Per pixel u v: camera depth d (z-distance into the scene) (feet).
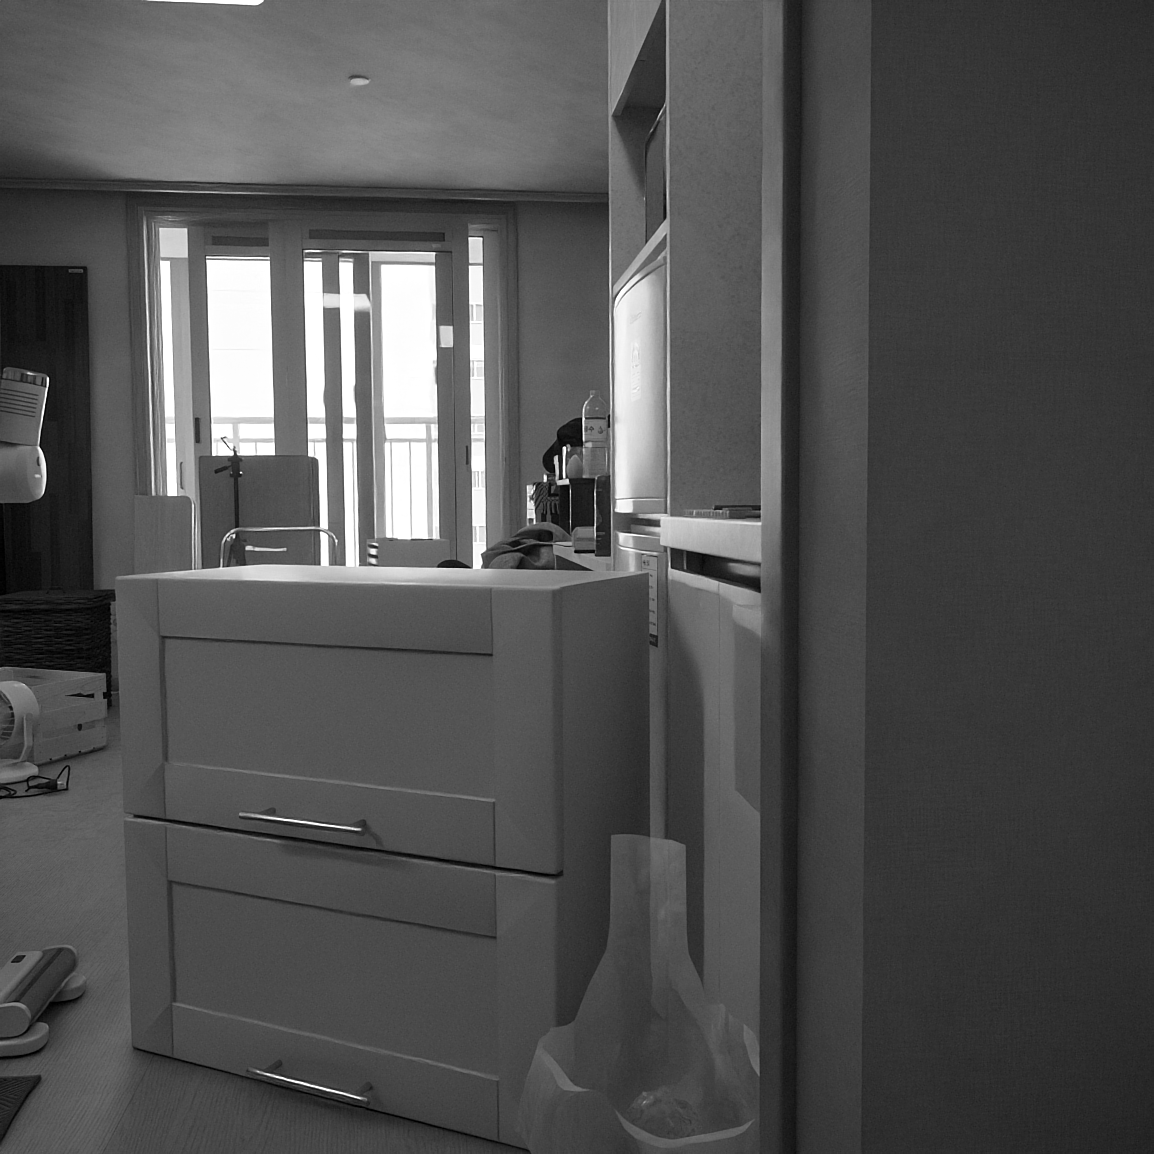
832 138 1.532
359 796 5.195
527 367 17.863
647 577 5.734
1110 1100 1.524
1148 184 1.446
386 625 5.073
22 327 16.811
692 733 5.091
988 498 1.447
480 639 4.875
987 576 1.454
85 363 16.926
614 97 7.070
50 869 8.858
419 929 5.129
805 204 1.649
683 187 5.422
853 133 1.454
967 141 1.414
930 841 1.468
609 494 8.275
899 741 1.454
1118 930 1.509
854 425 1.467
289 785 5.361
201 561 16.560
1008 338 1.437
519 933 4.887
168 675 5.663
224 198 17.105
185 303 22.090
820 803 1.624
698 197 5.434
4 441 5.999
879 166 1.402
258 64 12.169
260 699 5.428
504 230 17.681
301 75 12.489
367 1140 5.043
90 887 8.431
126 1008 6.391
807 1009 1.699
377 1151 4.957
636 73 6.511
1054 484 1.457
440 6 10.788
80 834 9.800
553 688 4.747
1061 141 1.428
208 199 17.085
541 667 4.760
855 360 1.460
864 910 1.463
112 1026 6.171
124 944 7.327
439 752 5.023
